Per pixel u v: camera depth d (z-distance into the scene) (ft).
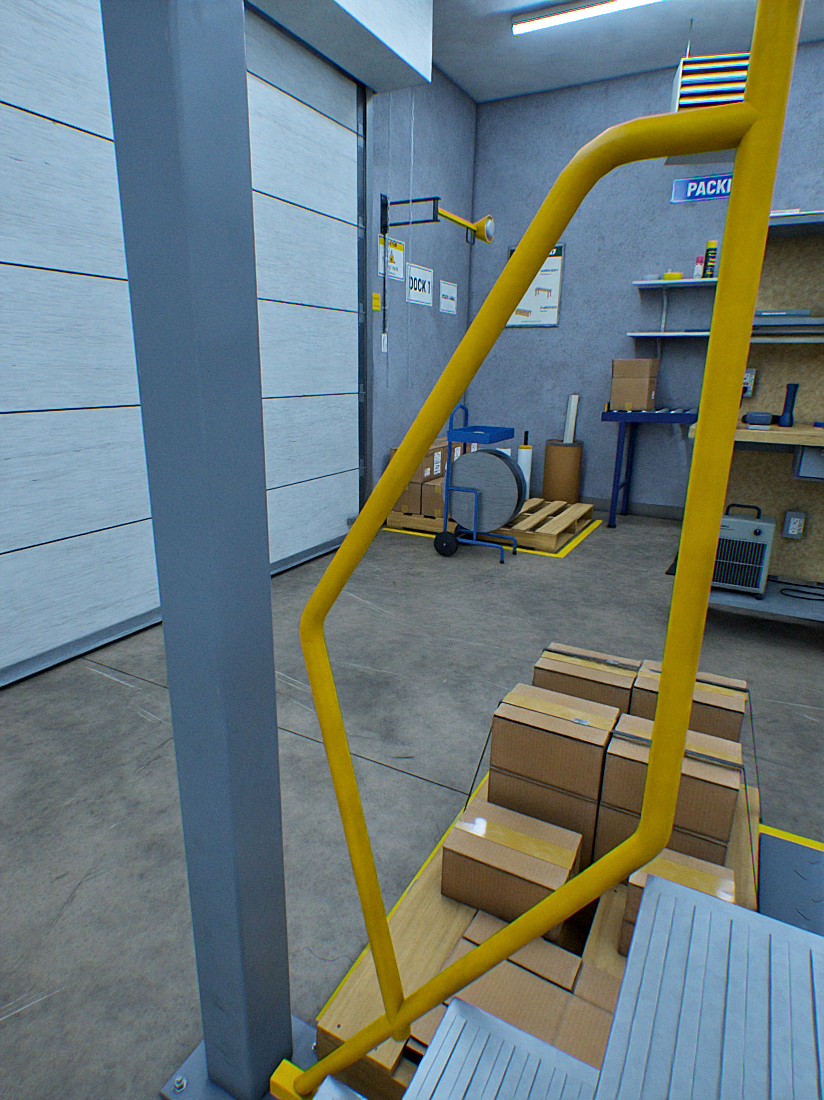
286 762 6.060
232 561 2.470
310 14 9.195
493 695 7.358
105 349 7.855
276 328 10.489
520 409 17.296
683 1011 1.359
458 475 12.383
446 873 4.022
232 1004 3.052
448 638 8.865
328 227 11.275
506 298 1.566
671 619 1.576
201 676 2.572
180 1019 3.683
